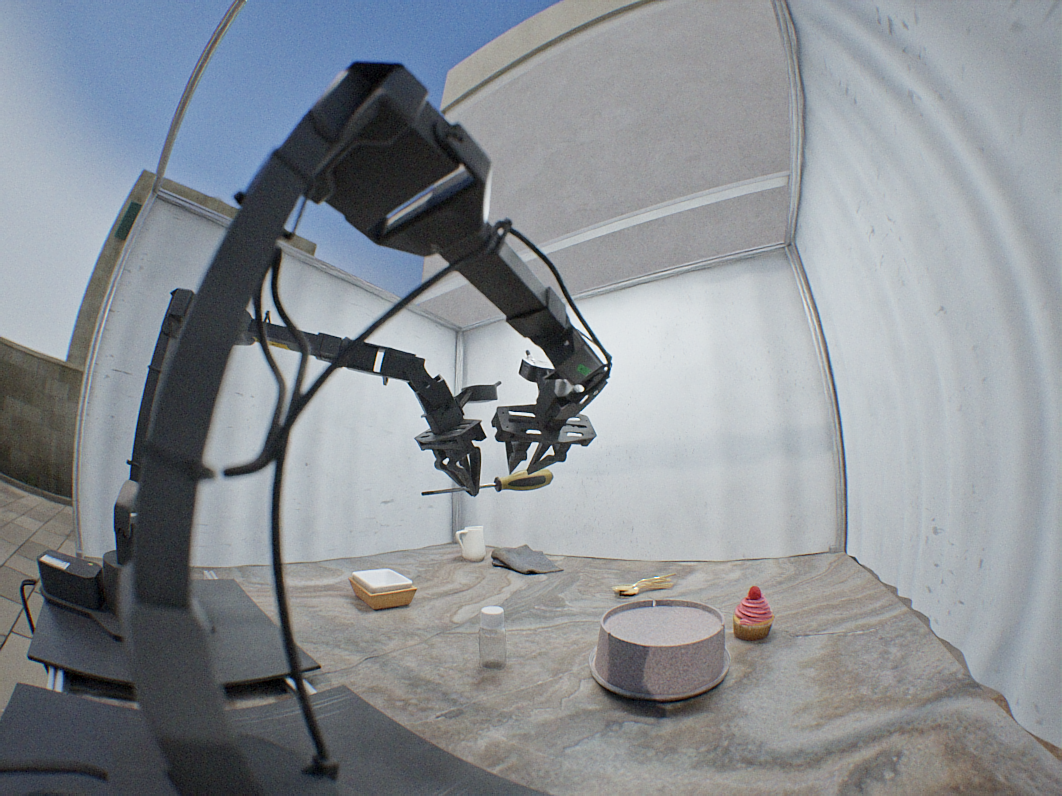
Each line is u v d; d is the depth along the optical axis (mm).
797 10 196
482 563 944
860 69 161
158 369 332
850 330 535
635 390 1024
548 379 447
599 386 378
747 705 210
